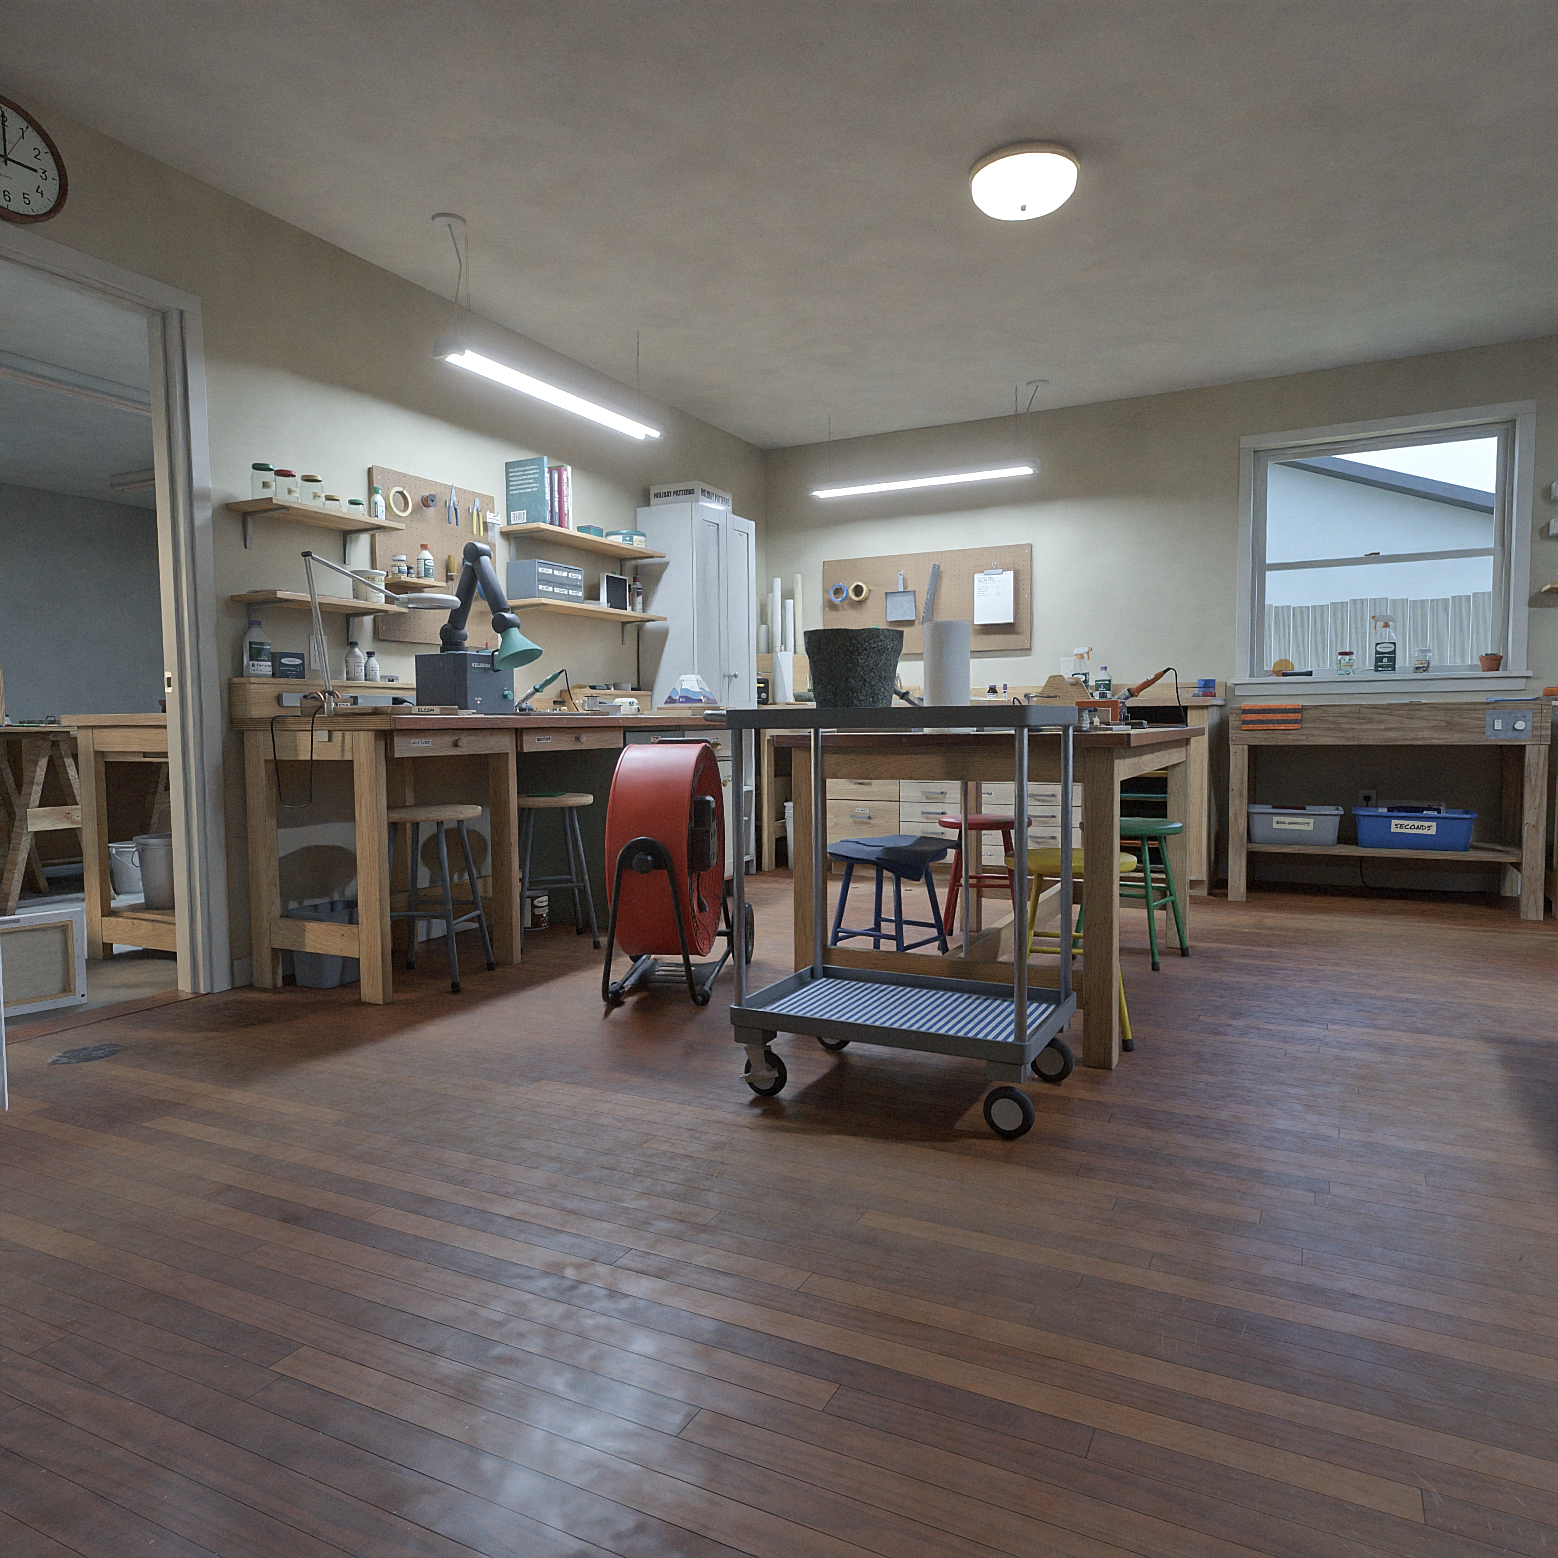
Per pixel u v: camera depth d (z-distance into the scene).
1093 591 5.657
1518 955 3.660
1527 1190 1.863
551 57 2.666
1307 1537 1.085
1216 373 5.153
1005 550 5.829
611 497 5.111
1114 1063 2.507
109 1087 2.465
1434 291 4.210
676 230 3.591
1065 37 2.612
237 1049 2.738
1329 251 3.829
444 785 4.177
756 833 6.474
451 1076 2.504
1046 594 5.768
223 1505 1.144
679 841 2.974
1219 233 3.670
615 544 4.787
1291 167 3.243
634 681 5.306
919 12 2.512
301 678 3.500
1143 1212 1.783
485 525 4.316
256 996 3.271
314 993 3.297
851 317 4.374
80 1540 1.101
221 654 3.333
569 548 4.836
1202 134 3.051
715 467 5.968
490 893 4.225
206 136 3.016
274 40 2.600
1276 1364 1.368
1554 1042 2.695
